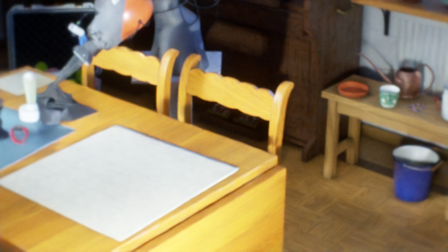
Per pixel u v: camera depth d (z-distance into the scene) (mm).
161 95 2713
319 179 3734
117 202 2003
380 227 3356
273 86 3972
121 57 2802
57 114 2454
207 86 2597
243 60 4043
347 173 3788
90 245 1836
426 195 3550
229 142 2327
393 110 3398
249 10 3765
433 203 3535
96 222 1915
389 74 3968
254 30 3937
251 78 4055
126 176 2126
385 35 3906
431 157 3587
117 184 2086
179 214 1973
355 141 3821
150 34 4566
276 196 2248
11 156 2231
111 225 1904
